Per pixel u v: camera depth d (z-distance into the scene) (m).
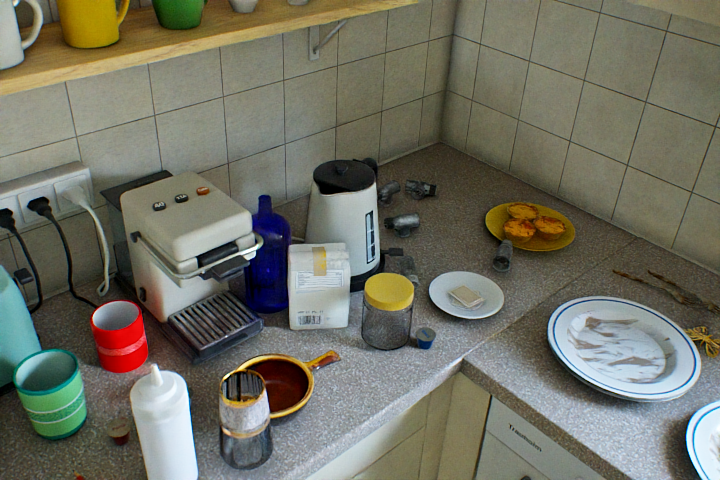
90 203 1.226
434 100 1.831
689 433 1.055
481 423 1.291
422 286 1.371
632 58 1.425
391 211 1.602
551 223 1.534
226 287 1.269
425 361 1.195
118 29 1.015
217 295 1.246
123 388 1.114
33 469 0.980
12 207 1.130
